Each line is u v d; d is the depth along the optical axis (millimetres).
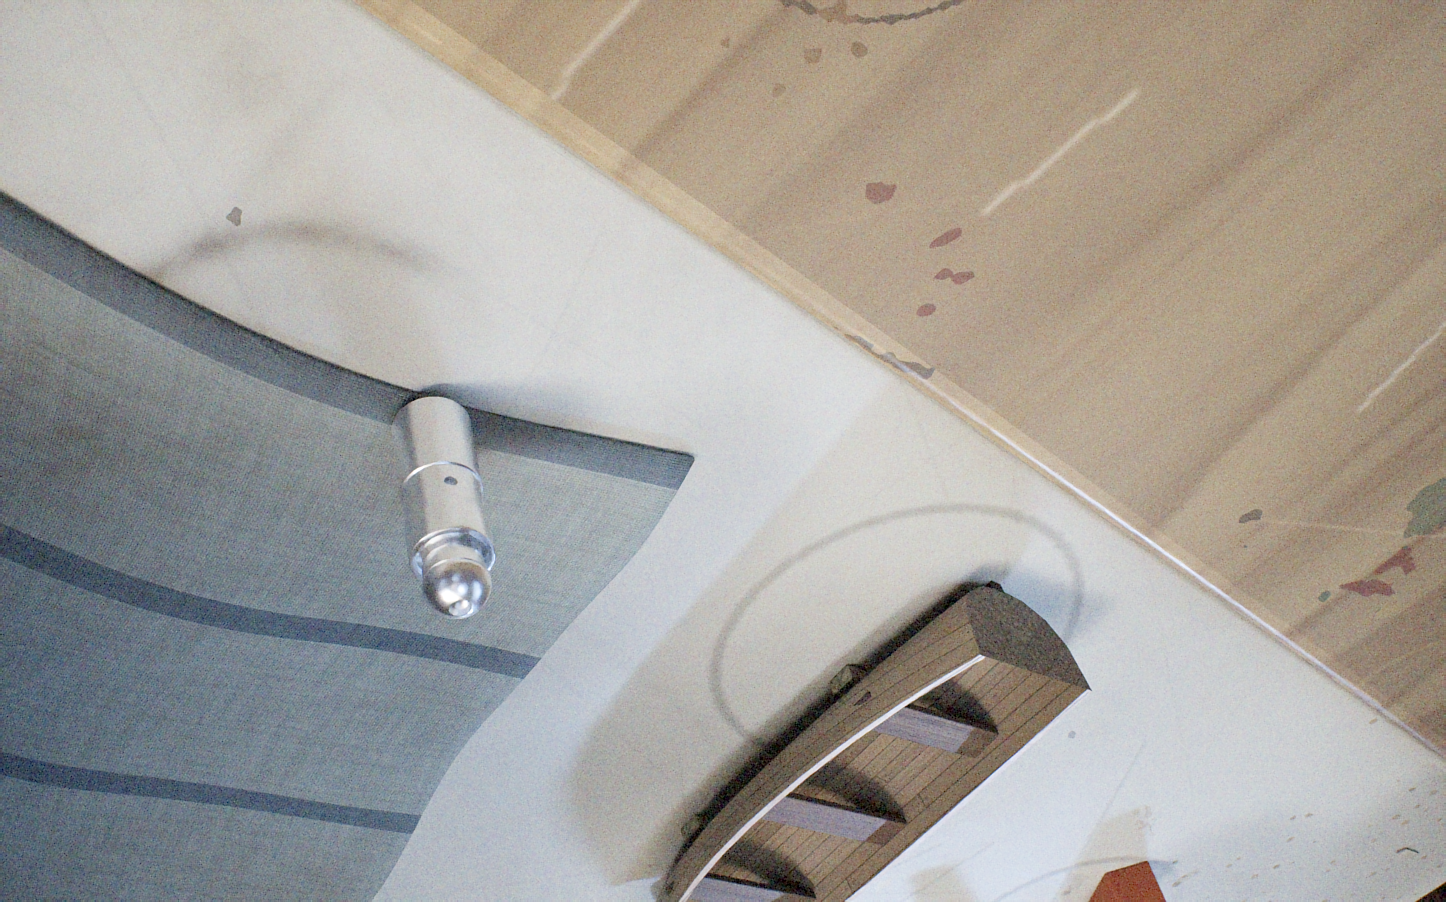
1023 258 211
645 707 291
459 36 171
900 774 313
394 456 234
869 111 189
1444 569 286
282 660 259
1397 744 370
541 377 232
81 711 257
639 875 330
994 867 363
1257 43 195
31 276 198
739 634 283
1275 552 269
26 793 267
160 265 204
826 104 187
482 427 234
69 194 194
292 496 235
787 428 251
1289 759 361
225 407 221
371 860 302
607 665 280
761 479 257
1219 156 206
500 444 237
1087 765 341
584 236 217
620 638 276
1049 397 230
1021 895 375
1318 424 249
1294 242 220
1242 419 243
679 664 285
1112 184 205
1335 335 235
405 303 218
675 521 259
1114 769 345
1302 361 237
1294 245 220
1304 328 233
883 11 180
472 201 209
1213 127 203
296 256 208
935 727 292
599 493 248
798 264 203
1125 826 364
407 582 253
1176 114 200
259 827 288
